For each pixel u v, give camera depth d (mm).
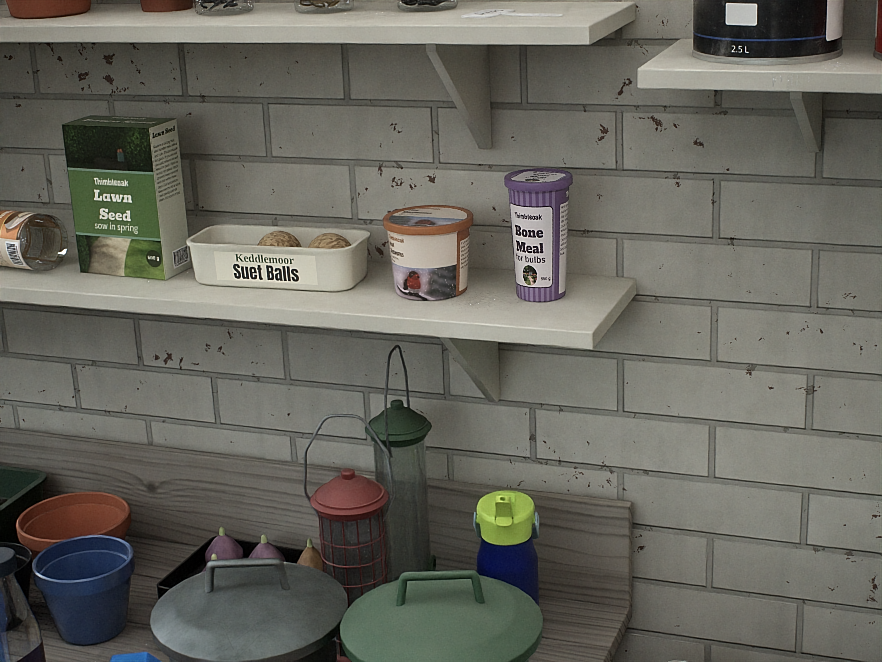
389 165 1782
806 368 1678
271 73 1798
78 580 1738
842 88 1360
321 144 1805
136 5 1812
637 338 1740
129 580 1797
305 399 1934
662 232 1687
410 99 1744
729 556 1789
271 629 1431
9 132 1965
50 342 2055
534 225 1608
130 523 1951
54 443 2062
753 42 1405
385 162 1782
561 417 1809
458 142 1740
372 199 1805
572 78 1666
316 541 1955
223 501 1989
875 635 1754
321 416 1934
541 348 1789
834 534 1731
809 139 1538
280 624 1438
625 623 1805
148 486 2027
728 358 1708
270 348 1928
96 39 1638
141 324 1989
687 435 1757
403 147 1767
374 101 1761
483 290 1695
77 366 2051
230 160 1858
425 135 1752
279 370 1934
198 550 1957
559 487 1842
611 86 1653
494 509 1697
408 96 1744
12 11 1734
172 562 1989
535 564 1715
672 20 1604
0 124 1966
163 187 1768
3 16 1769
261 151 1838
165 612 1481
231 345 1948
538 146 1706
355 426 1920
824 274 1635
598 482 1820
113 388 2041
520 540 1694
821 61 1417
